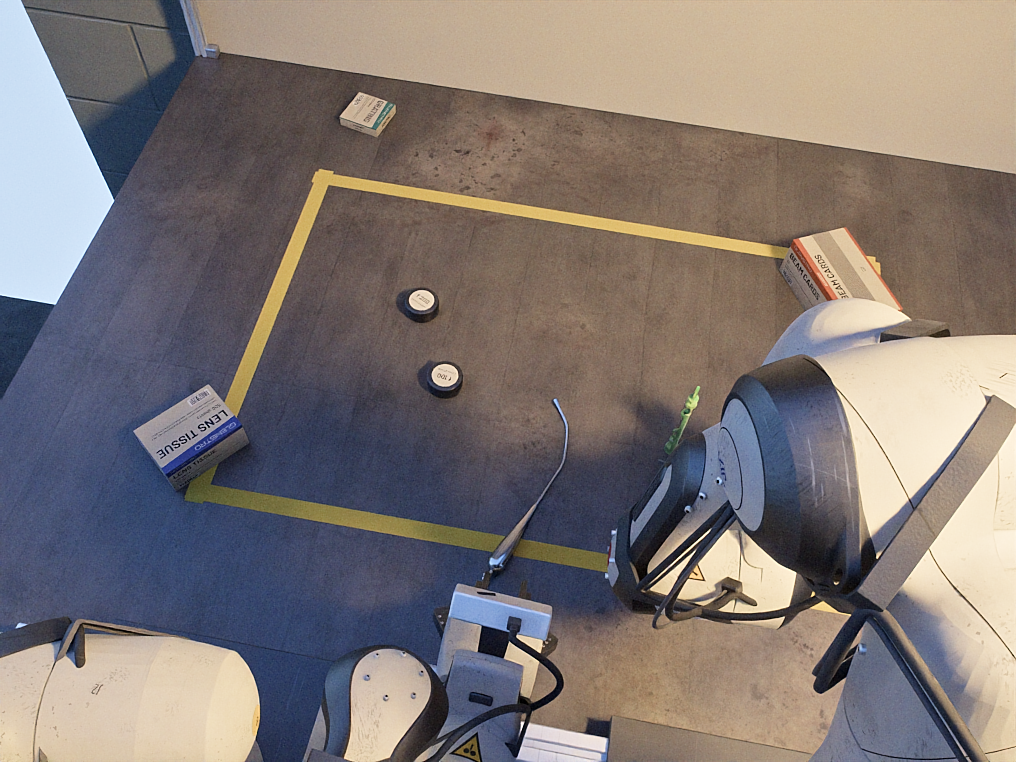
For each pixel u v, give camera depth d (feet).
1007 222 4.701
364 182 4.663
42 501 3.630
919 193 4.790
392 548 3.584
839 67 4.542
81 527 3.577
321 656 3.343
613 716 3.124
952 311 4.362
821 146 4.956
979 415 1.310
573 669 3.356
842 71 4.559
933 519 1.291
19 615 3.378
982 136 4.737
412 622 3.426
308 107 4.954
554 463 3.821
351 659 2.262
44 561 3.495
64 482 3.679
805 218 4.656
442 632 2.987
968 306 4.383
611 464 3.830
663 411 3.984
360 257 4.390
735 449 1.420
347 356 4.073
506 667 2.538
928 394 1.328
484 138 4.879
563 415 3.930
